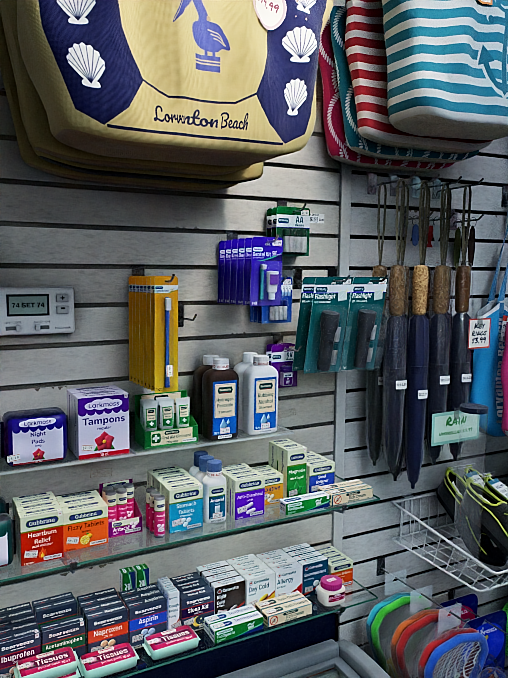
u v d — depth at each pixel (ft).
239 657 4.998
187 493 3.977
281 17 3.396
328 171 4.898
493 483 5.161
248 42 3.248
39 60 2.944
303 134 3.512
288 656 4.953
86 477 4.199
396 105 4.108
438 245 5.257
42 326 3.877
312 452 4.876
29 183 3.883
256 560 4.669
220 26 3.230
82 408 3.760
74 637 3.844
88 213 4.026
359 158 4.732
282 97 3.399
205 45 3.201
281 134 3.432
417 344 4.929
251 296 4.076
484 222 5.684
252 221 4.583
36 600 4.086
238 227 4.535
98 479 4.239
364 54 4.251
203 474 4.155
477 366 5.553
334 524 5.205
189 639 4.009
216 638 4.089
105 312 4.143
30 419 3.647
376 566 5.500
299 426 5.019
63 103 2.923
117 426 3.878
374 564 5.487
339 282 4.419
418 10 3.850
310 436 5.027
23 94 3.291
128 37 3.014
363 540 5.400
